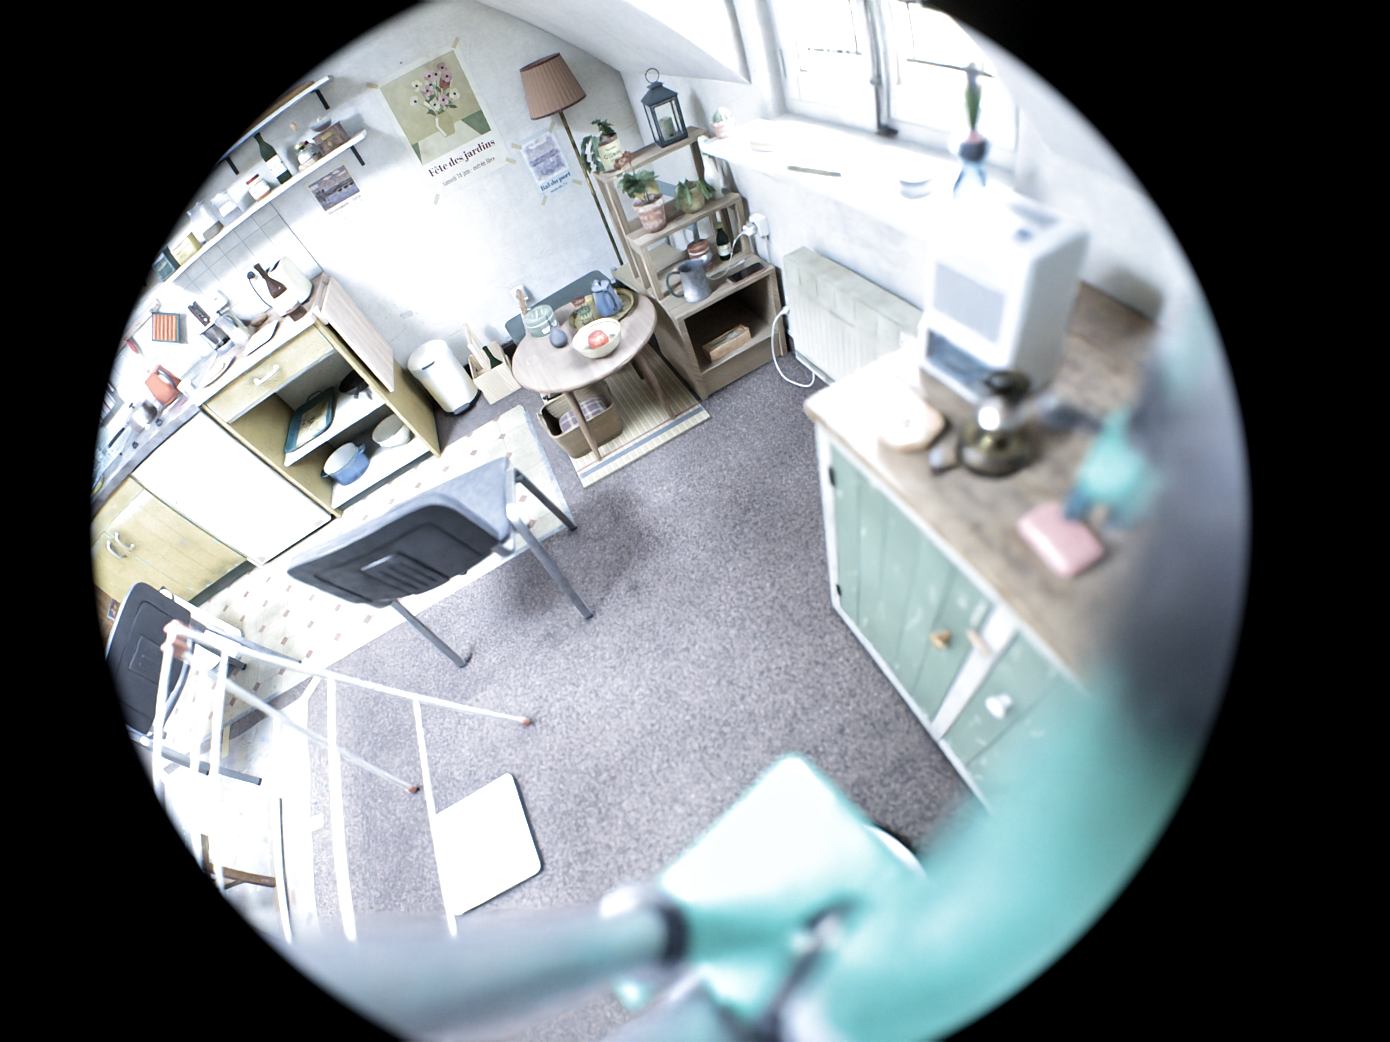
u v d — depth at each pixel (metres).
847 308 1.430
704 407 2.184
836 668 1.408
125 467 1.833
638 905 0.427
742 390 2.173
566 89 1.941
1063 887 0.079
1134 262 0.716
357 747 1.722
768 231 1.835
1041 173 0.787
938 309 0.710
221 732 1.966
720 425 2.092
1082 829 0.075
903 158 1.053
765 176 1.643
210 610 2.495
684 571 1.740
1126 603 0.071
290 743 1.819
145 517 2.043
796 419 1.985
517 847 1.353
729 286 1.904
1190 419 0.065
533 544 1.499
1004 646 0.686
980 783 1.056
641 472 2.074
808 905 0.406
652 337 2.609
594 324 1.854
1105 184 0.679
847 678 1.383
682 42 1.305
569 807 1.403
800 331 1.780
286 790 1.700
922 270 1.234
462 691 1.730
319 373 2.523
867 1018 0.156
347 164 1.977
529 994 0.226
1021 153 0.798
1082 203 0.747
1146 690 0.054
